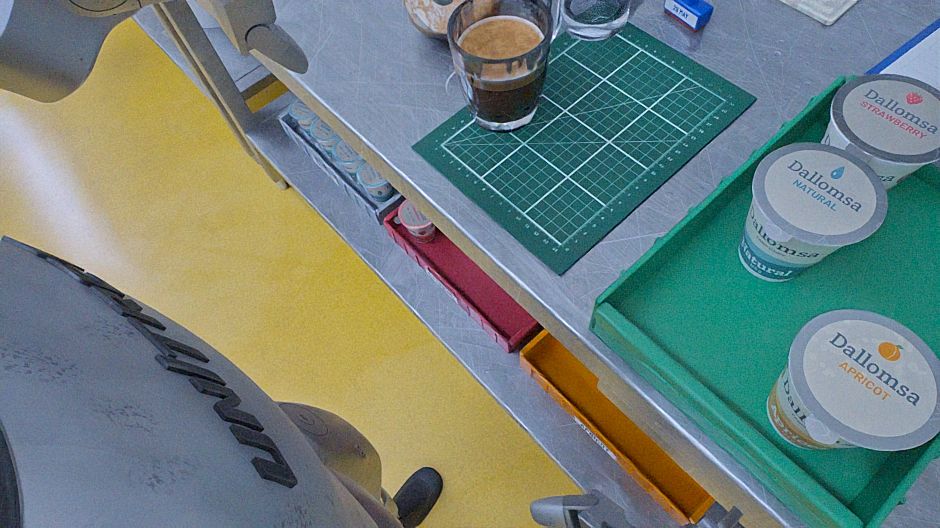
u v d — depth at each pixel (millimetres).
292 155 1302
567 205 465
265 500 154
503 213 466
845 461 360
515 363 1037
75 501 118
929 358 306
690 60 524
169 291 1448
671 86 512
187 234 1523
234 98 1266
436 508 1163
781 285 416
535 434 977
